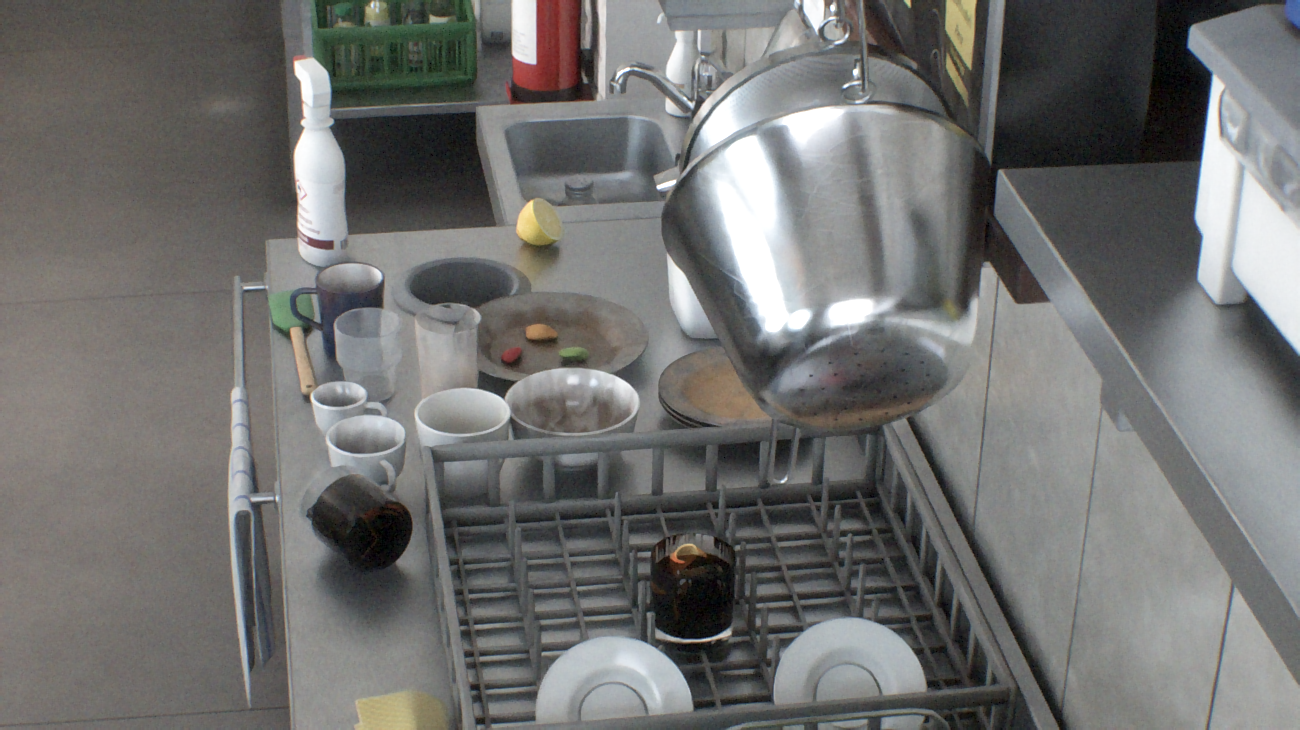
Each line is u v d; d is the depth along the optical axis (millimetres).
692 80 3437
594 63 5063
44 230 5208
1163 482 1869
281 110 5805
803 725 2210
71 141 5631
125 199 5351
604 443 2553
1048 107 1471
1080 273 1173
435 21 5458
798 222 1315
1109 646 2019
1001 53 1447
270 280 3078
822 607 2457
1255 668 1702
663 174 1505
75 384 4614
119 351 4733
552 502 2581
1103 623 2031
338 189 3059
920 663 2374
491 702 2307
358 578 2487
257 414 4527
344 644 2384
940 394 1371
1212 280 1145
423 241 3180
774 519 2602
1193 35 1144
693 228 1366
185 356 4720
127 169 5494
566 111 3622
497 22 5568
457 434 2571
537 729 2109
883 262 1304
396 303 3025
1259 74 1088
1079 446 2070
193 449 4411
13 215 5273
